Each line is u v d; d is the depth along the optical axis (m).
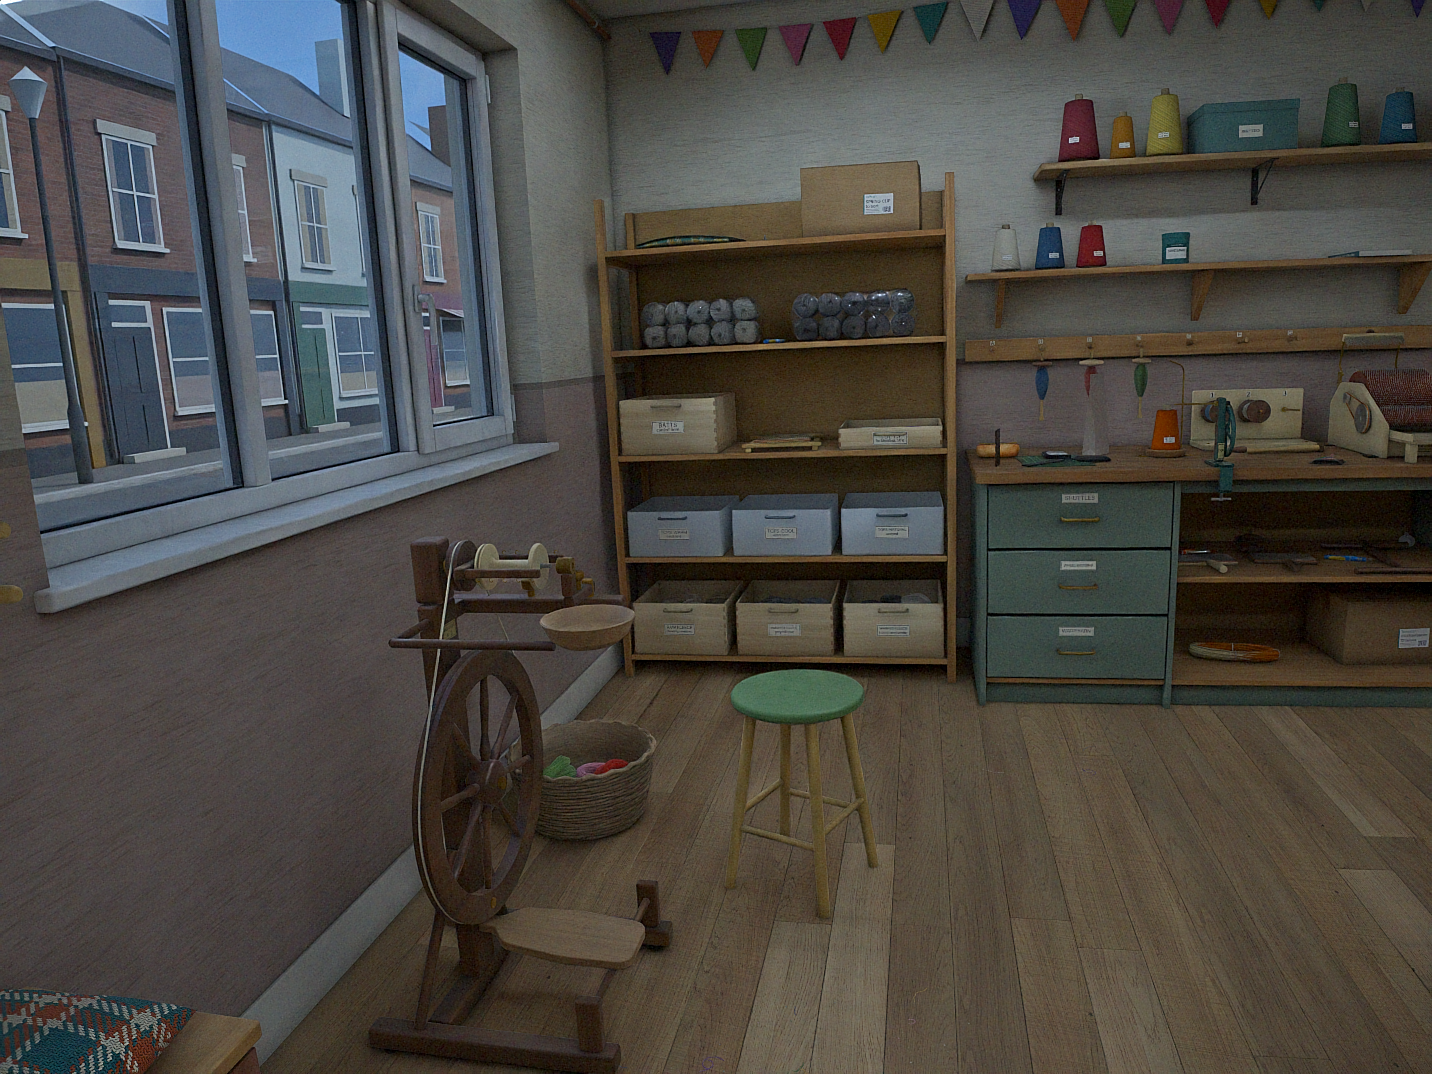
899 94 3.536
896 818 2.533
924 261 3.612
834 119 3.598
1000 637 3.209
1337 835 2.300
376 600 2.129
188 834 1.556
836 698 2.108
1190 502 3.577
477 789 1.751
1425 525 3.340
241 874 1.680
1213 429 3.477
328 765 1.944
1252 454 3.204
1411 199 3.275
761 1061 1.675
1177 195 3.423
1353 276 3.362
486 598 1.817
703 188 3.742
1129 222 3.473
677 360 3.869
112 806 1.403
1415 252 3.306
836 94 3.578
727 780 2.802
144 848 1.462
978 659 3.318
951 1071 1.626
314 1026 1.807
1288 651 3.344
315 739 1.903
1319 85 3.260
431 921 2.149
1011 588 3.170
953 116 3.516
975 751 2.911
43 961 1.275
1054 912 2.069
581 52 3.453
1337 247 3.354
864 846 2.392
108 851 1.393
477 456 2.802
